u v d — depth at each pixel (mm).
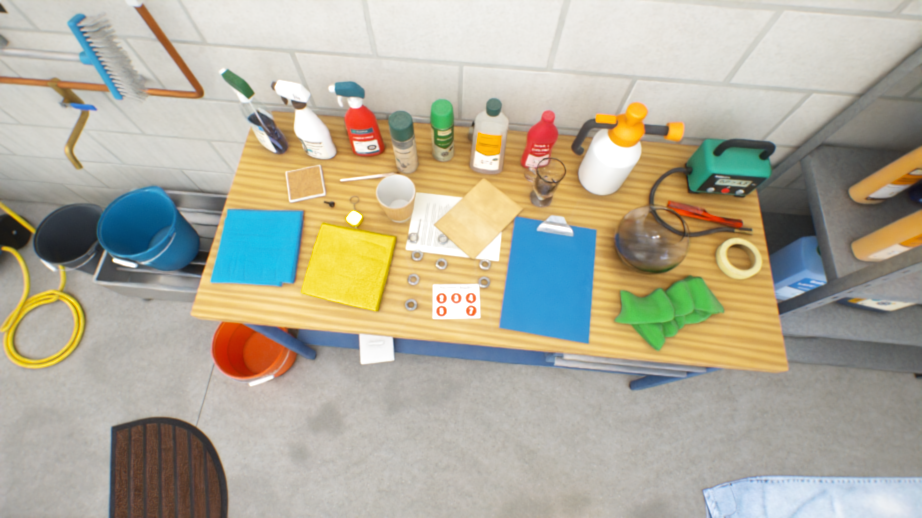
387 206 1156
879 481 1841
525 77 1208
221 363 1772
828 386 1983
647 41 1069
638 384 1869
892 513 1796
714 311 1131
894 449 1890
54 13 1152
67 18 1164
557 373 1991
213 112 1472
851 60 1066
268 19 1109
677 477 1842
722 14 988
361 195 1293
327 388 1957
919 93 1138
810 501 1810
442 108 1164
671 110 1273
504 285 1196
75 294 2102
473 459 1859
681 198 1300
